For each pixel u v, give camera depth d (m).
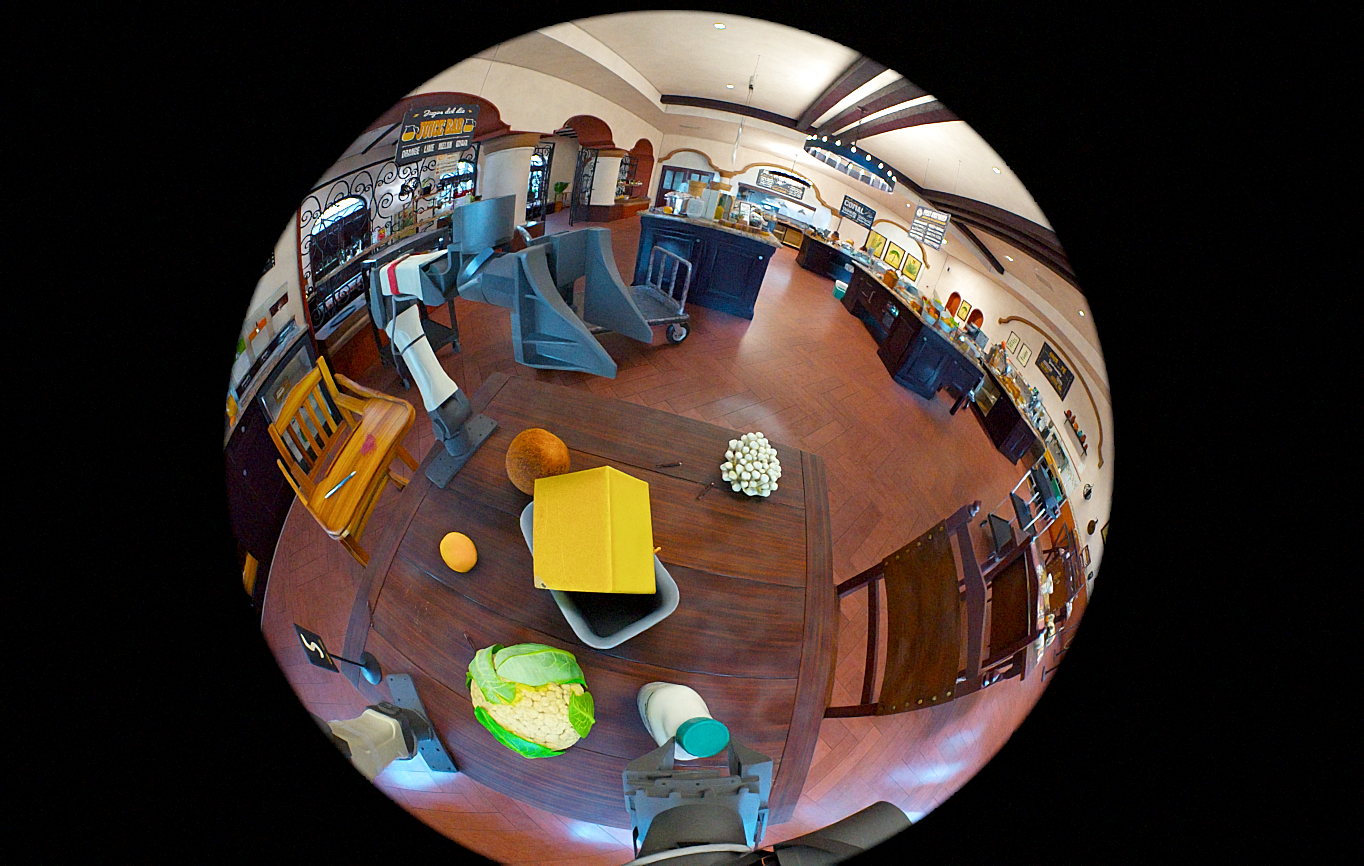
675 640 0.430
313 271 1.133
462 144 1.083
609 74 1.423
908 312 2.637
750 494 0.601
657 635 0.432
